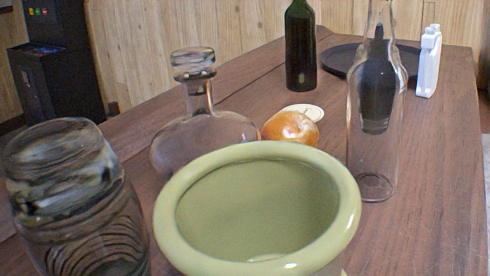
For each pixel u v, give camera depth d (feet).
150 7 5.795
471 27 3.950
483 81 4.096
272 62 3.264
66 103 6.310
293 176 1.028
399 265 1.136
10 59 6.351
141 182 1.544
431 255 1.173
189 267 0.587
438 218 1.359
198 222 0.903
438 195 1.501
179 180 0.837
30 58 5.844
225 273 0.576
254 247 1.095
